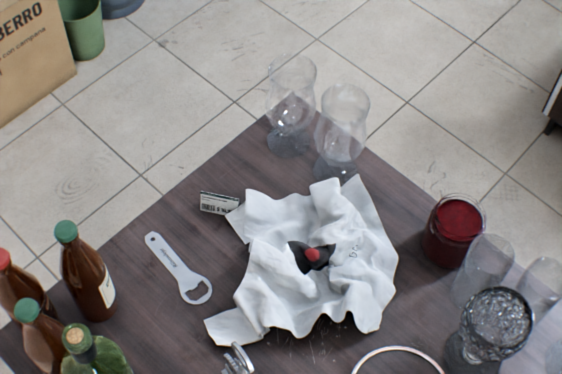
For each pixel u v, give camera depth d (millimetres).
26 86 2329
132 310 1087
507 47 2595
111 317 1080
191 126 2372
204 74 2491
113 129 2361
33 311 839
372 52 2560
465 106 2440
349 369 1045
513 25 2657
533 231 2187
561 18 2690
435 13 2676
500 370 1045
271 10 2661
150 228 1162
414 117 2410
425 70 2522
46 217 2181
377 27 2627
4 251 880
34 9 2147
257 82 2475
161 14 2643
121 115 2391
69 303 1090
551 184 2280
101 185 2246
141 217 1173
